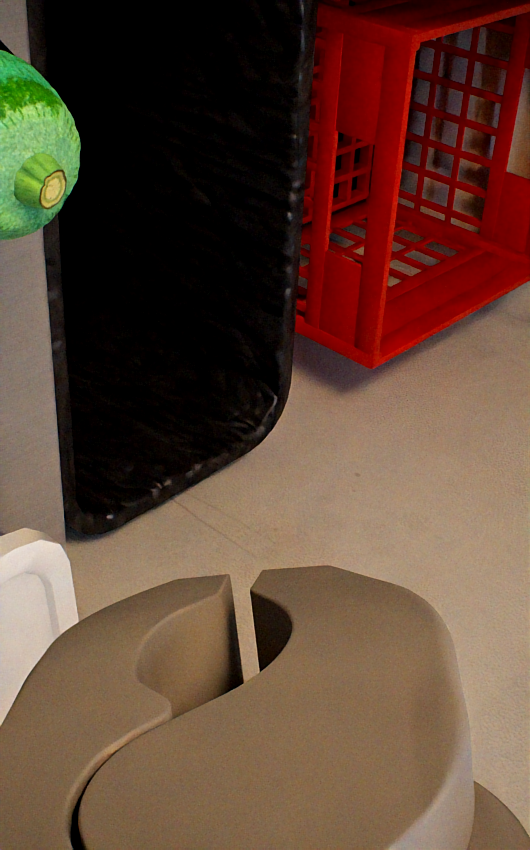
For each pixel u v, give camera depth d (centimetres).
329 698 14.8
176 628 18.9
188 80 101.1
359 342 111.0
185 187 107.1
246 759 13.5
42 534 57.2
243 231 104.2
